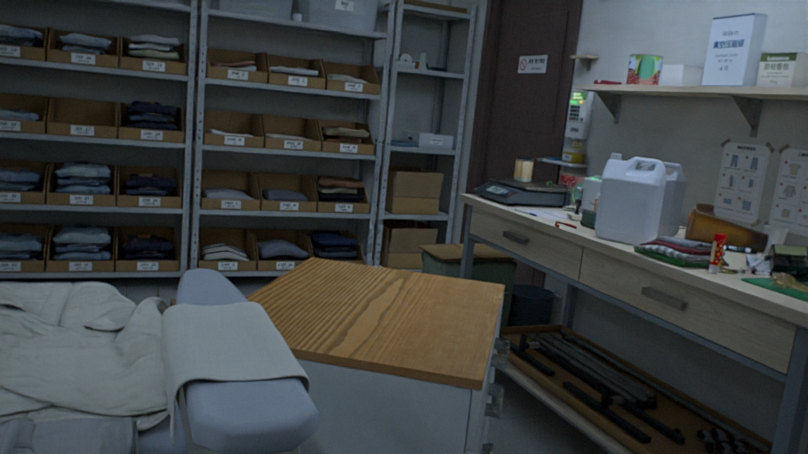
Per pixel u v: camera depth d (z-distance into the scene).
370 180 5.017
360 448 1.356
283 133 4.677
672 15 2.961
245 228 4.710
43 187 4.185
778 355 1.664
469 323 1.619
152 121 4.236
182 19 4.317
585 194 2.933
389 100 4.477
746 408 2.572
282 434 0.573
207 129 4.284
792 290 1.776
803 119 2.382
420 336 1.495
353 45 4.767
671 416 2.546
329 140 4.447
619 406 2.591
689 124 2.859
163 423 0.854
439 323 1.597
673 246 2.026
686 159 2.870
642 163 2.468
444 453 1.320
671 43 2.963
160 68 3.922
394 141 4.914
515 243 2.776
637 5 3.164
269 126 4.631
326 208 4.471
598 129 3.403
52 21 4.051
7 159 4.107
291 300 1.668
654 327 3.020
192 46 3.954
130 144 3.937
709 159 2.758
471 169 4.595
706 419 2.541
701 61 2.807
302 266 2.009
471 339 1.506
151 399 0.861
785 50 2.452
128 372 0.951
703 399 2.761
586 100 3.443
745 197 2.595
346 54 4.761
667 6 2.989
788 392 1.635
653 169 2.431
